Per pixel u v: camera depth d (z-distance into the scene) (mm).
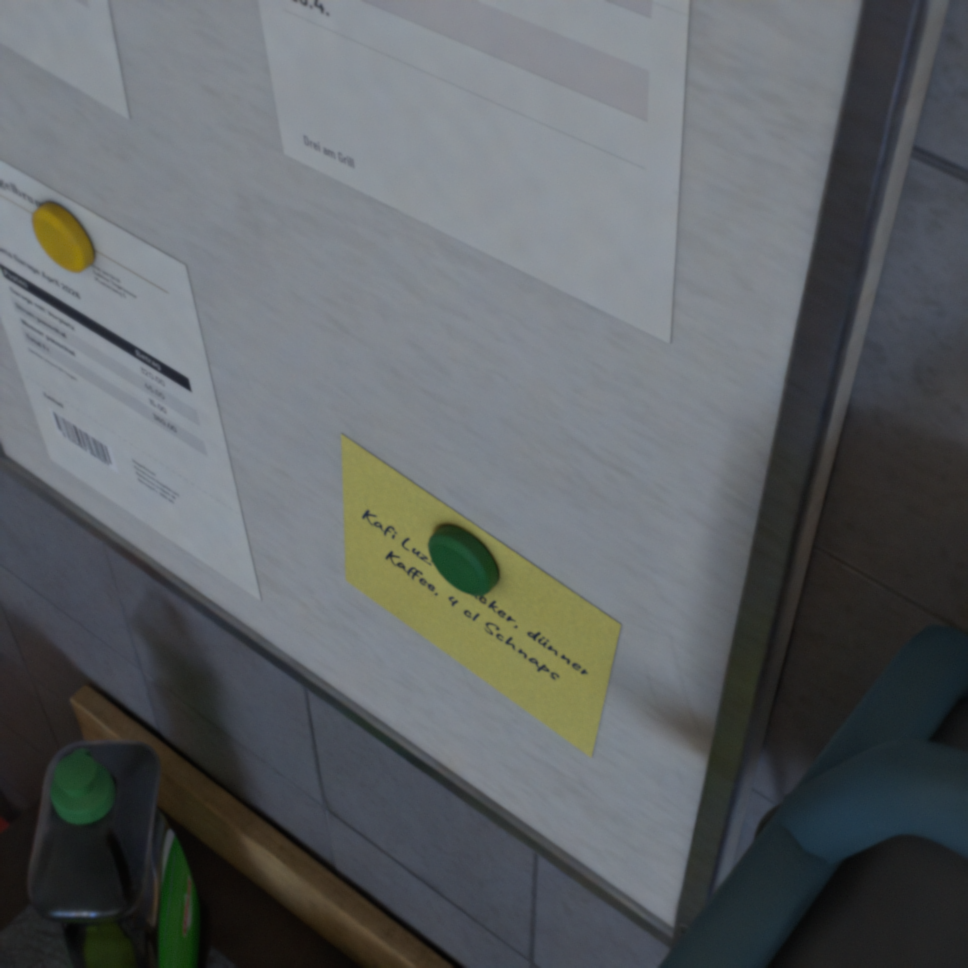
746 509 484
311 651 772
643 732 612
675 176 414
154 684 1016
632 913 714
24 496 950
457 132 459
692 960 340
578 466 527
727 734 565
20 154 643
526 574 592
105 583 955
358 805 914
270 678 878
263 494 696
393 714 756
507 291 492
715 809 605
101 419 758
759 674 529
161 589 900
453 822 838
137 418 730
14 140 638
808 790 353
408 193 492
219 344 635
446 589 641
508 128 444
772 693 552
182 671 965
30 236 683
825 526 491
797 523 467
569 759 667
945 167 380
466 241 489
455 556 601
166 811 1108
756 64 375
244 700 927
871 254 391
